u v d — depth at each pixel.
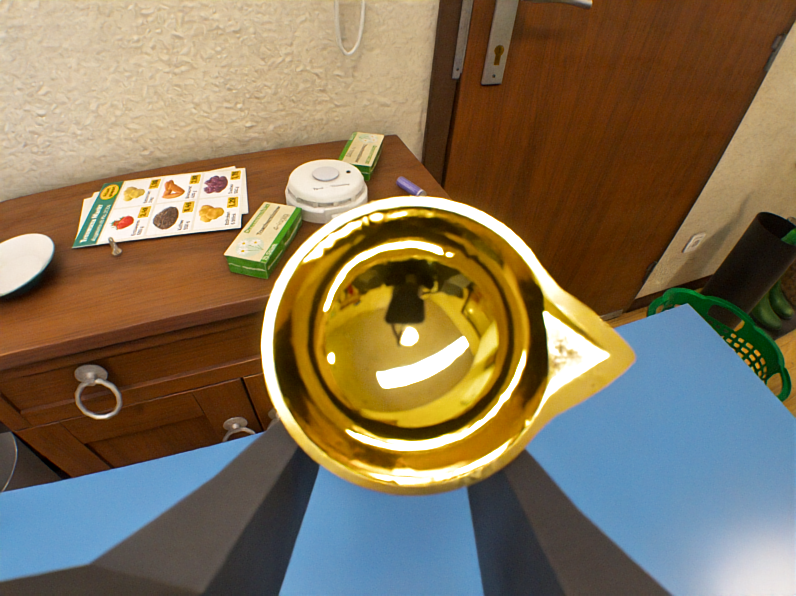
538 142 0.814
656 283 1.538
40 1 0.395
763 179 1.293
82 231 0.472
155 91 0.527
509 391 0.081
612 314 1.524
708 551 0.347
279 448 0.072
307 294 0.085
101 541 0.327
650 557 0.346
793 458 0.415
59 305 0.394
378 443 0.082
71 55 0.451
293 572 0.330
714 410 0.461
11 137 0.483
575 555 0.054
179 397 0.511
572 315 0.073
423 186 0.583
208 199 0.527
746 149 1.124
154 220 0.492
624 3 0.645
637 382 0.486
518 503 0.065
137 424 0.519
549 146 0.832
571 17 0.638
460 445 0.079
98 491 0.358
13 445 0.869
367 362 0.093
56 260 0.441
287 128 0.639
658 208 1.140
